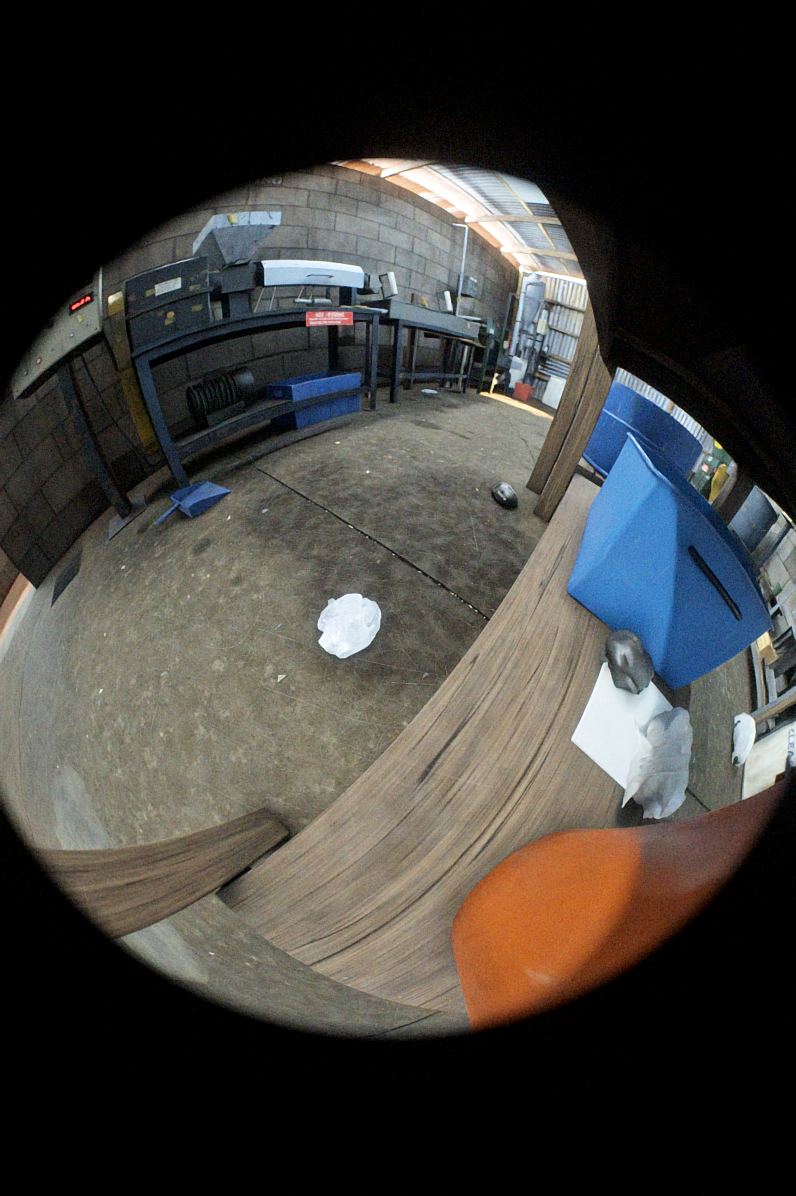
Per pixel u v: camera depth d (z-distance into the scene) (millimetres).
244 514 748
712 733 320
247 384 821
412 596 596
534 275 1057
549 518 832
